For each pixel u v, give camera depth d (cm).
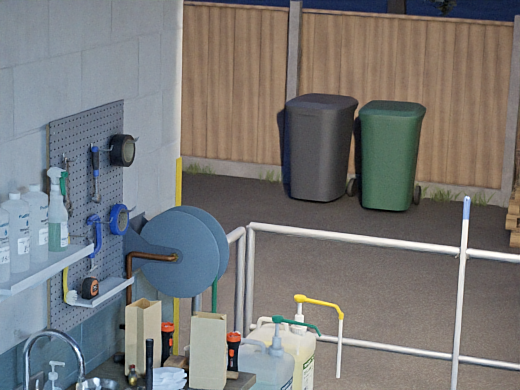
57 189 403.7
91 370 469.5
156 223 480.3
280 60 1399.9
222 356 450.6
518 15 1291.3
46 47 411.9
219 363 451.3
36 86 408.6
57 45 418.6
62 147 424.3
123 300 489.0
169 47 503.5
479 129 1342.6
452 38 1331.4
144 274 486.6
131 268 481.6
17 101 398.6
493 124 1336.0
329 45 1377.9
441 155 1361.5
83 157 439.3
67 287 438.8
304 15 1379.9
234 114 1432.4
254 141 1430.3
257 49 1406.3
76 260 403.8
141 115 485.9
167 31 500.5
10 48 391.1
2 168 394.5
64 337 394.4
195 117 1448.4
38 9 404.4
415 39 1344.7
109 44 454.4
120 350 491.5
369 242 579.0
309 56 1387.7
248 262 601.4
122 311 489.3
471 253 564.1
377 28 1356.6
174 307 537.1
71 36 426.9
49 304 430.5
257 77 1413.1
